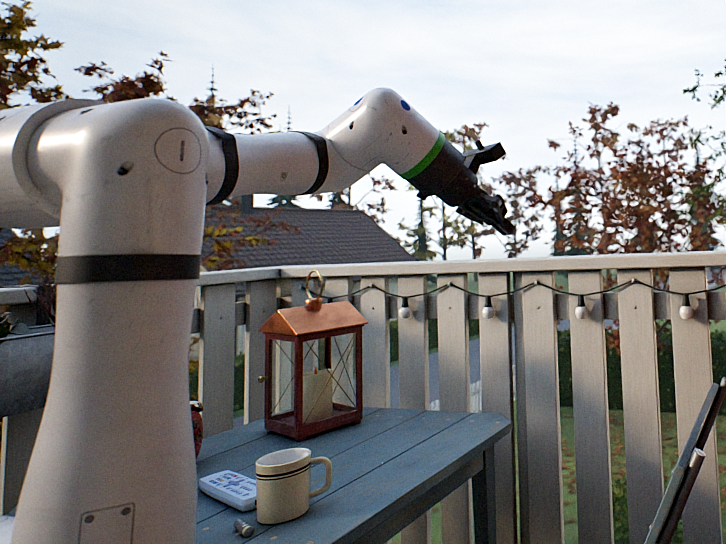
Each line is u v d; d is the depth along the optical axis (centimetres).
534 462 160.3
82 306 49.5
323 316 144.9
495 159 108.3
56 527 46.0
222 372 174.7
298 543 88.5
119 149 51.5
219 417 172.8
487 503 138.9
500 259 170.7
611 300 158.7
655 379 151.0
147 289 51.5
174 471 51.6
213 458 126.8
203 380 169.3
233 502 100.9
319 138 94.5
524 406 164.8
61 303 50.0
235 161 79.5
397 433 137.6
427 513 170.5
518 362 166.4
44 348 119.6
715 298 149.5
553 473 158.2
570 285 160.7
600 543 152.5
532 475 160.2
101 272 49.8
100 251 50.0
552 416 159.5
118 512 47.7
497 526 162.5
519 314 167.5
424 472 113.5
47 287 127.4
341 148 95.9
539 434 160.4
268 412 142.4
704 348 147.4
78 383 48.7
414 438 133.5
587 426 156.0
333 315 146.8
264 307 189.1
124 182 51.3
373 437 135.5
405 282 178.6
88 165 50.9
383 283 181.3
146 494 49.2
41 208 54.1
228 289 178.3
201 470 120.1
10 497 128.5
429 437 133.9
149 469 49.8
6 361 114.1
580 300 155.9
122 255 50.3
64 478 46.9
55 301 127.7
